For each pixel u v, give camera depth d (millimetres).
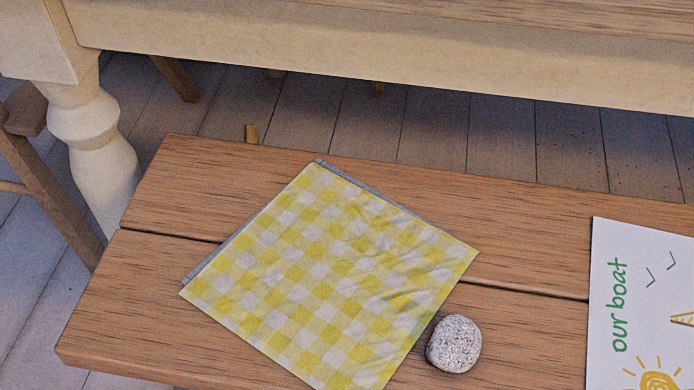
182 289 583
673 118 1392
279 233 624
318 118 1385
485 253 613
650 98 503
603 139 1350
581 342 553
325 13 494
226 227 631
